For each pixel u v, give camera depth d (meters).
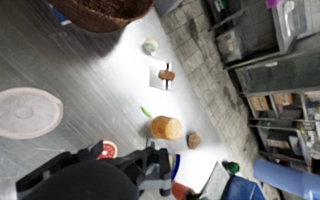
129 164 0.142
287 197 3.650
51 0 0.305
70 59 0.392
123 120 0.477
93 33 0.429
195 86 1.944
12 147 0.324
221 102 2.349
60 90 0.376
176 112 0.632
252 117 2.911
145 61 0.539
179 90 0.648
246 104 2.939
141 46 0.530
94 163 0.101
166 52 0.606
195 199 0.528
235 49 2.119
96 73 0.430
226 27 2.503
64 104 0.380
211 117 2.159
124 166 0.136
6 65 0.322
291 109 2.698
